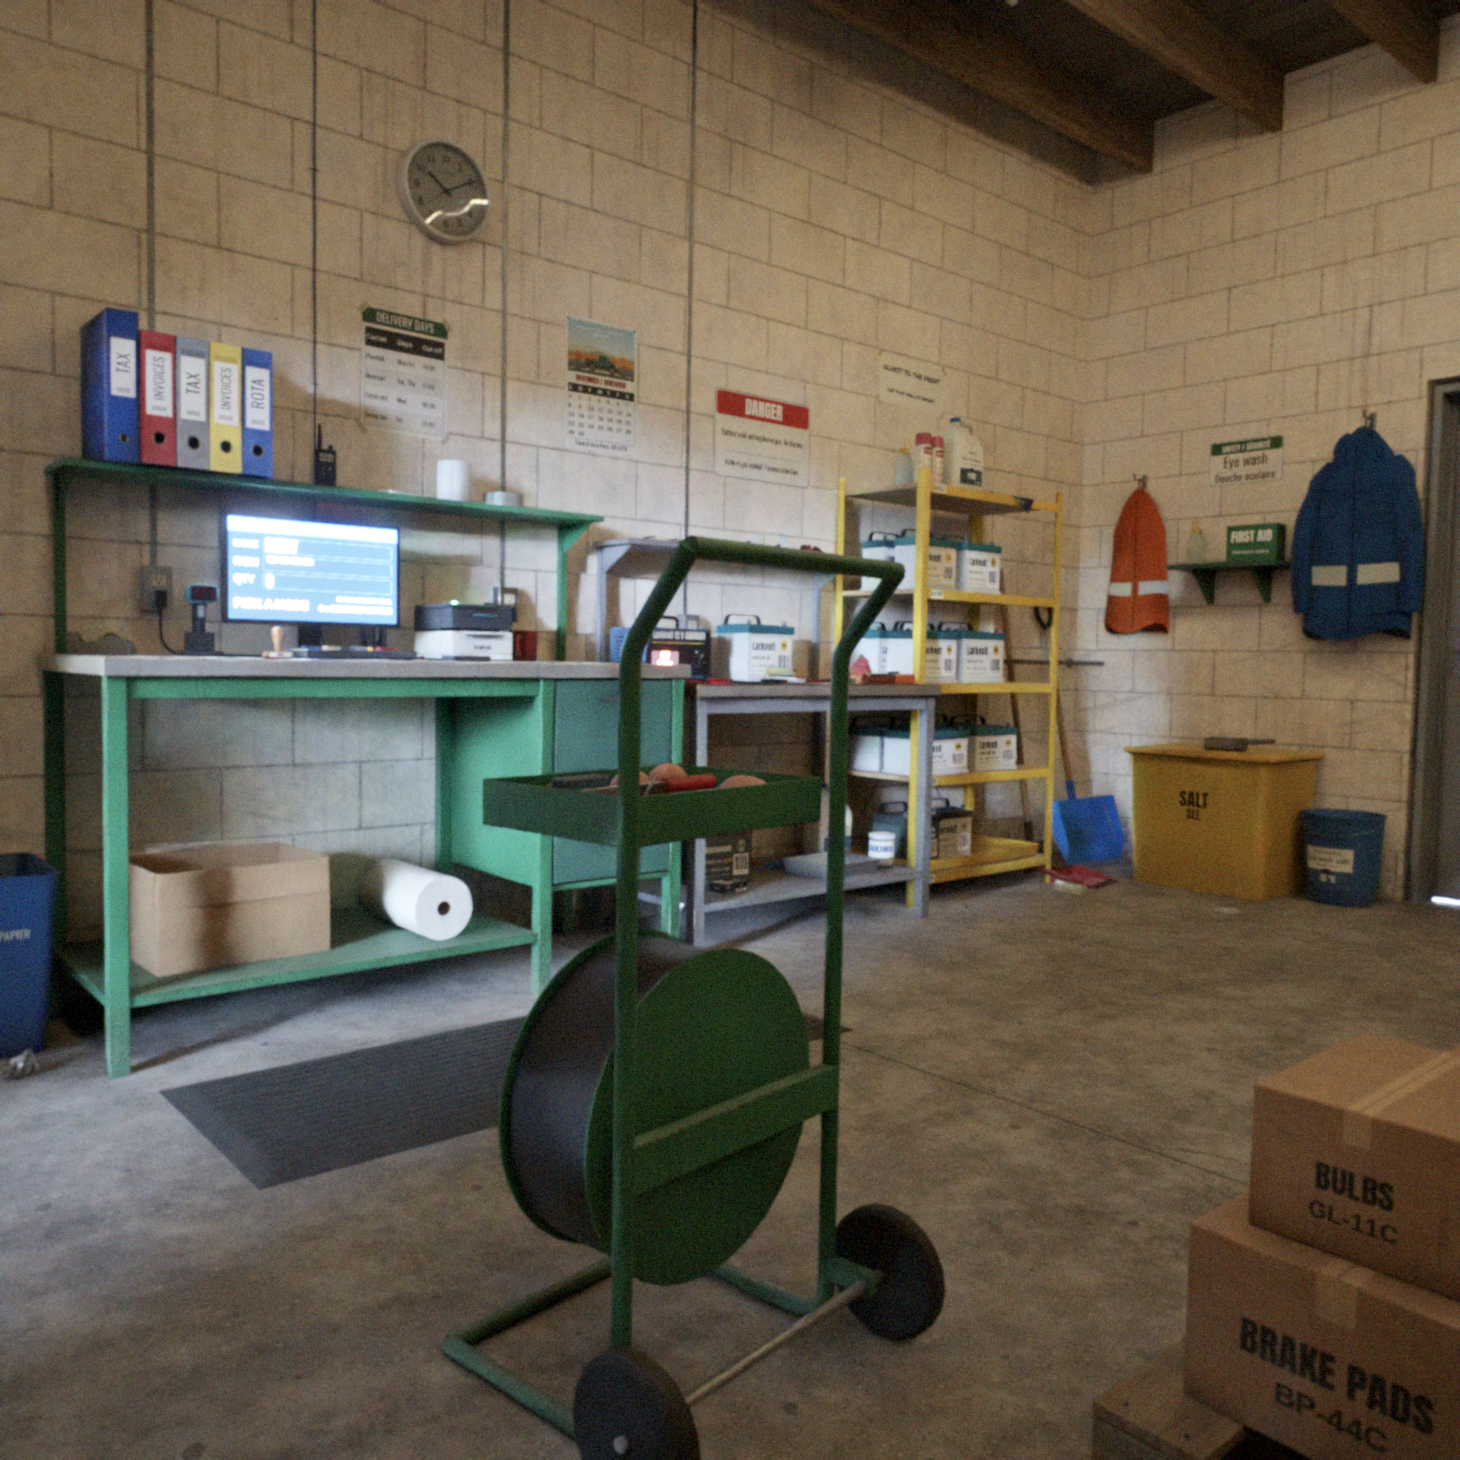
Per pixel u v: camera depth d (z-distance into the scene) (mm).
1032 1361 1628
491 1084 2599
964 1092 2641
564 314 4003
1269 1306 1281
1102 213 5878
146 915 2855
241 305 3330
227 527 3159
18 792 3042
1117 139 5469
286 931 3008
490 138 3793
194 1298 1747
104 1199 2054
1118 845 5785
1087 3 4239
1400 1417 1183
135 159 3137
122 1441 1429
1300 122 5151
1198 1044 3008
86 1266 1831
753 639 4246
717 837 4035
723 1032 1564
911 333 5118
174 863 3122
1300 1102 1300
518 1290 1785
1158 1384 1378
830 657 4907
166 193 3190
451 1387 1546
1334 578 4958
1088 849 5628
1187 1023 3183
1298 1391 1259
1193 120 5515
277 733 3459
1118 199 5811
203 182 3248
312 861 3040
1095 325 5921
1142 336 5731
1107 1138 2400
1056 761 5981
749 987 1608
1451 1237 1192
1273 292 5254
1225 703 5460
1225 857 4941
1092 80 5279
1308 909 4721
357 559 3393
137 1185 2110
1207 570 5433
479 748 3628
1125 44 4967
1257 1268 1290
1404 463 4774
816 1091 1638
